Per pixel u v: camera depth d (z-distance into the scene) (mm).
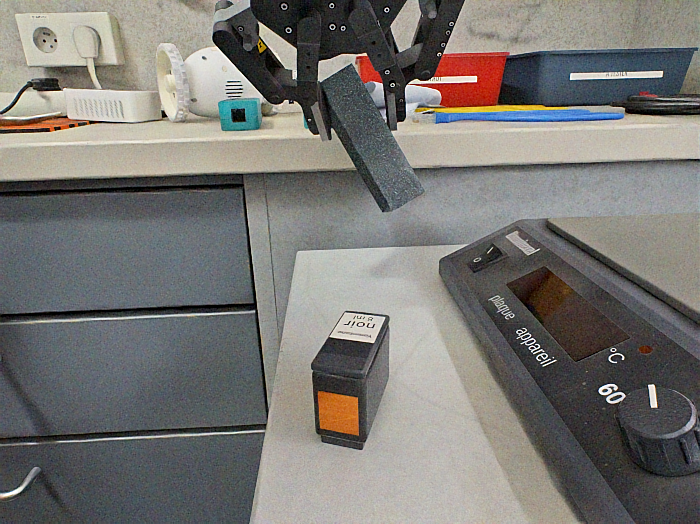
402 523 153
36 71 812
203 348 466
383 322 199
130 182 403
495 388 218
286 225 423
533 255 272
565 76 642
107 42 766
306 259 386
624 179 423
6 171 379
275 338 466
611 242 257
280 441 189
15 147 373
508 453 180
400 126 429
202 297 445
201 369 475
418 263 371
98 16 751
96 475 519
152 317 450
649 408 138
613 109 582
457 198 422
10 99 761
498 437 188
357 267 366
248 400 492
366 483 168
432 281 337
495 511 156
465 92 655
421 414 202
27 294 435
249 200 413
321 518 155
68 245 419
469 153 393
